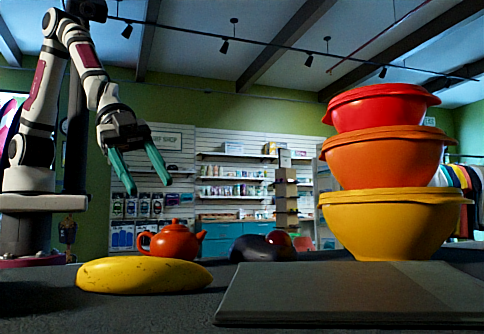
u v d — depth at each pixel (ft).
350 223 1.818
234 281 1.085
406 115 1.898
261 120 19.637
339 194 1.847
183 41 14.947
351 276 1.105
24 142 2.608
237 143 18.006
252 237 2.049
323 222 9.517
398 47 15.208
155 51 15.795
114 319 0.894
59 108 16.046
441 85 19.224
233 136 18.829
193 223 16.972
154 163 1.902
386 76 19.099
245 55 16.332
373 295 0.915
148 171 16.051
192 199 17.085
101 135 1.880
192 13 12.921
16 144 2.606
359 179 1.907
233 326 0.820
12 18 13.056
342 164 1.948
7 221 2.520
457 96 22.570
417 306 0.827
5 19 13.113
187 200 16.989
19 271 1.777
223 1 12.238
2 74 15.429
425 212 1.675
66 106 16.163
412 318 0.779
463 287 0.962
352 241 1.872
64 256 2.686
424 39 13.920
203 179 17.601
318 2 11.491
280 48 14.193
